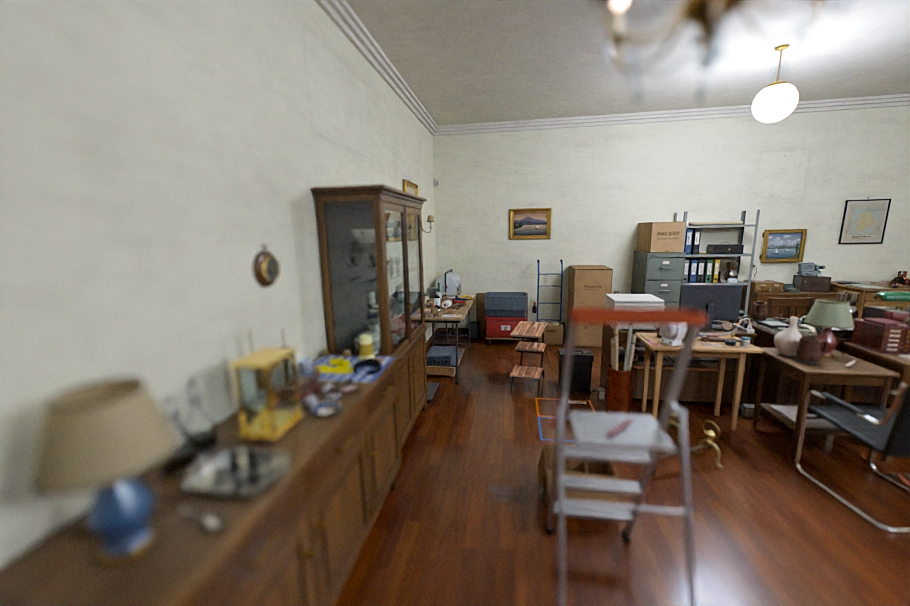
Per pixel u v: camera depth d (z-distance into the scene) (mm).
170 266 1433
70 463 847
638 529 2220
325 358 2462
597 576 1928
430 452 3021
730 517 2300
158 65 1381
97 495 950
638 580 1903
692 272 5443
